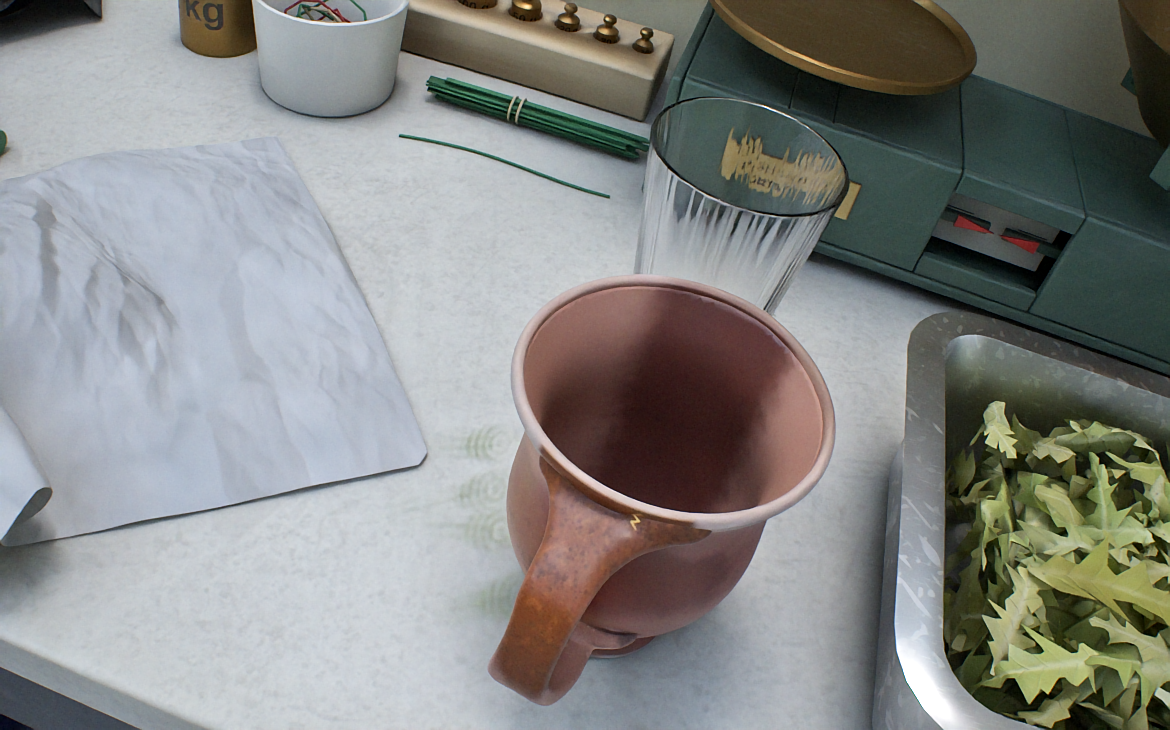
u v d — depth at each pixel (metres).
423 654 0.338
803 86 0.502
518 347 0.283
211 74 0.561
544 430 0.325
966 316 0.404
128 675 0.311
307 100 0.538
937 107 0.517
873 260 0.520
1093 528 0.358
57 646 0.313
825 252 0.524
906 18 0.518
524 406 0.267
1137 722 0.299
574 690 0.339
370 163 0.527
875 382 0.479
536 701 0.271
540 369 0.295
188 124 0.523
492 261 0.489
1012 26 0.599
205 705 0.310
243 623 0.333
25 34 0.558
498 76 0.608
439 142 0.549
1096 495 0.367
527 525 0.298
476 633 0.348
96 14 0.577
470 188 0.527
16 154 0.481
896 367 0.489
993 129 0.513
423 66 0.606
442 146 0.549
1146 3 0.498
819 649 0.368
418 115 0.567
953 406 0.420
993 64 0.618
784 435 0.300
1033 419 0.414
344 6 0.580
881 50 0.482
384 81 0.553
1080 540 0.340
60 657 0.311
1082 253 0.481
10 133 0.492
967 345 0.399
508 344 0.451
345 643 0.335
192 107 0.535
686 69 0.492
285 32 0.509
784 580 0.388
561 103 0.604
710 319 0.318
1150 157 0.531
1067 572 0.325
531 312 0.468
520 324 0.461
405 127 0.556
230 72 0.565
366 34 0.516
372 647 0.336
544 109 0.567
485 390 0.429
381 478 0.387
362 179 0.516
